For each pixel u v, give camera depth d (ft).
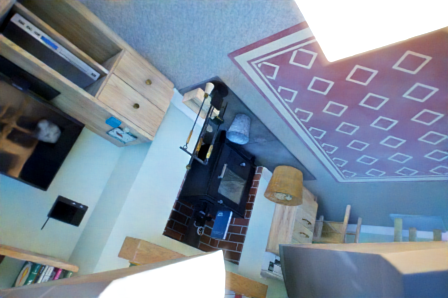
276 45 4.661
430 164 6.480
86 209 5.835
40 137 4.819
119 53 5.465
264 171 8.938
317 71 4.919
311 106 5.794
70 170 5.822
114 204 5.628
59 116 5.065
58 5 4.860
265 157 8.341
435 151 6.009
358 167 7.485
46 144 4.878
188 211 7.940
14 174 4.509
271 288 10.818
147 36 5.308
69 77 5.294
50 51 4.709
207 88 5.581
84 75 5.089
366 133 6.098
